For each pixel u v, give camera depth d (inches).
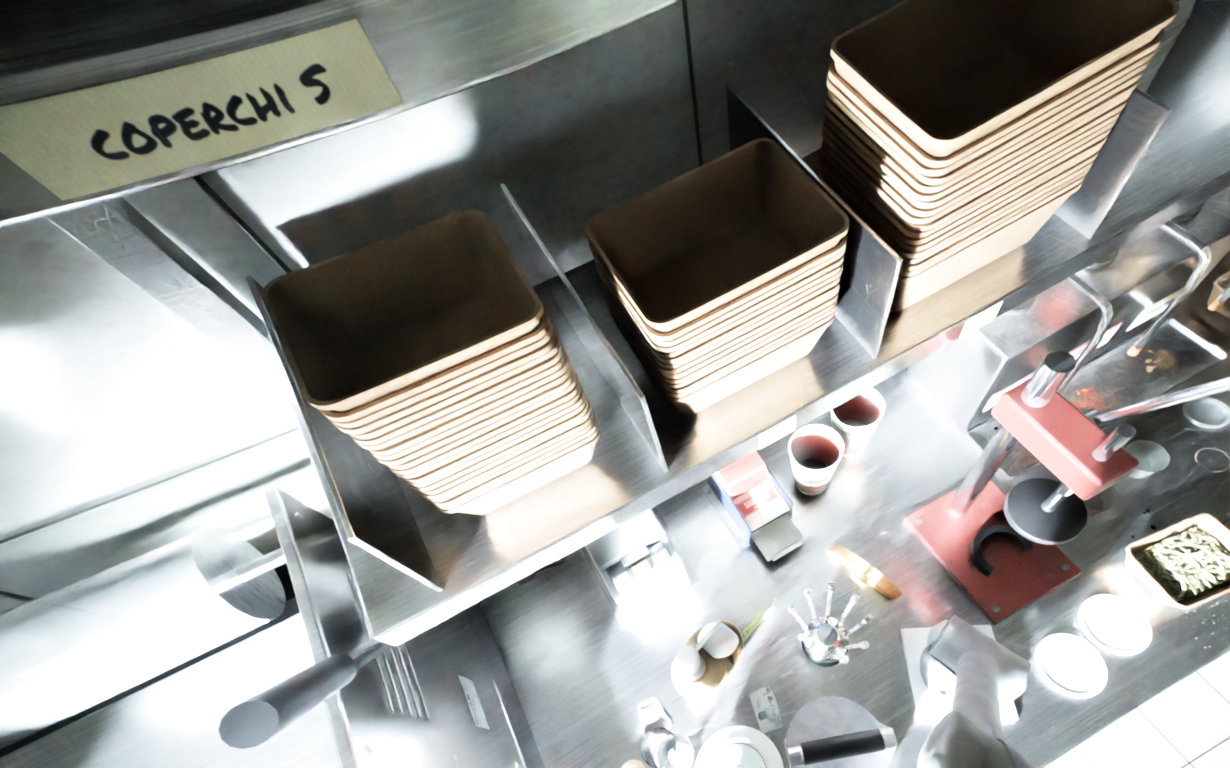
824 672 37.59
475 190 22.41
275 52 7.90
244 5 7.86
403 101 8.79
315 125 8.54
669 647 38.93
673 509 43.36
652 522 36.63
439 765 24.25
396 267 16.23
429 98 8.90
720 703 37.20
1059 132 18.74
